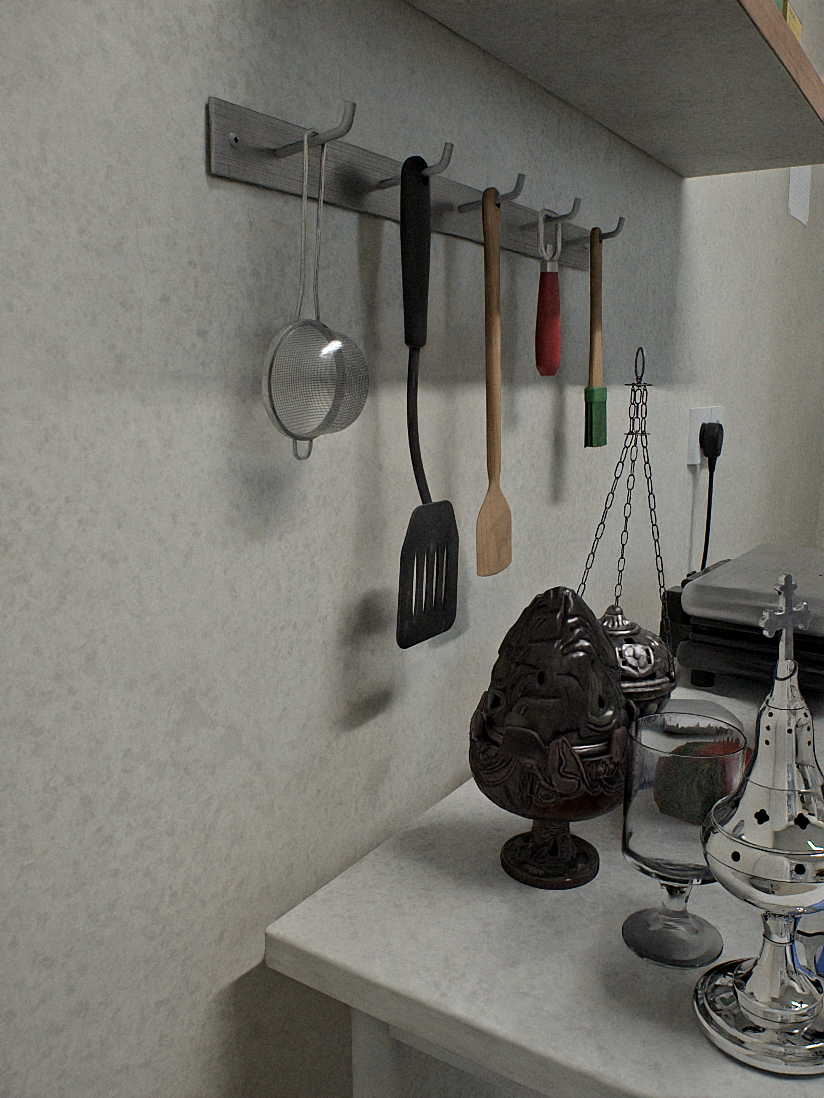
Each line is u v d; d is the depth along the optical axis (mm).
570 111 846
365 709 660
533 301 821
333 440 596
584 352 930
